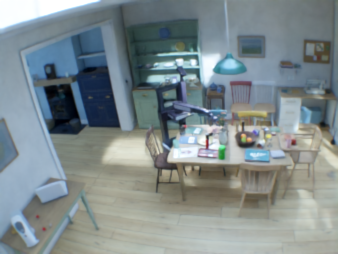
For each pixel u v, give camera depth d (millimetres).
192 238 2946
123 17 4881
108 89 5331
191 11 4533
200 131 3651
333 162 3725
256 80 4905
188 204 3469
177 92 4185
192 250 2787
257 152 3017
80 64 5485
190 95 4902
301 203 3130
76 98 5790
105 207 3570
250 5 4203
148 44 5031
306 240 2594
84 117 6010
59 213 2445
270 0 4052
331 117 4406
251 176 3136
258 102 5122
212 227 3056
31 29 2564
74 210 3500
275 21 4227
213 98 4849
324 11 3838
